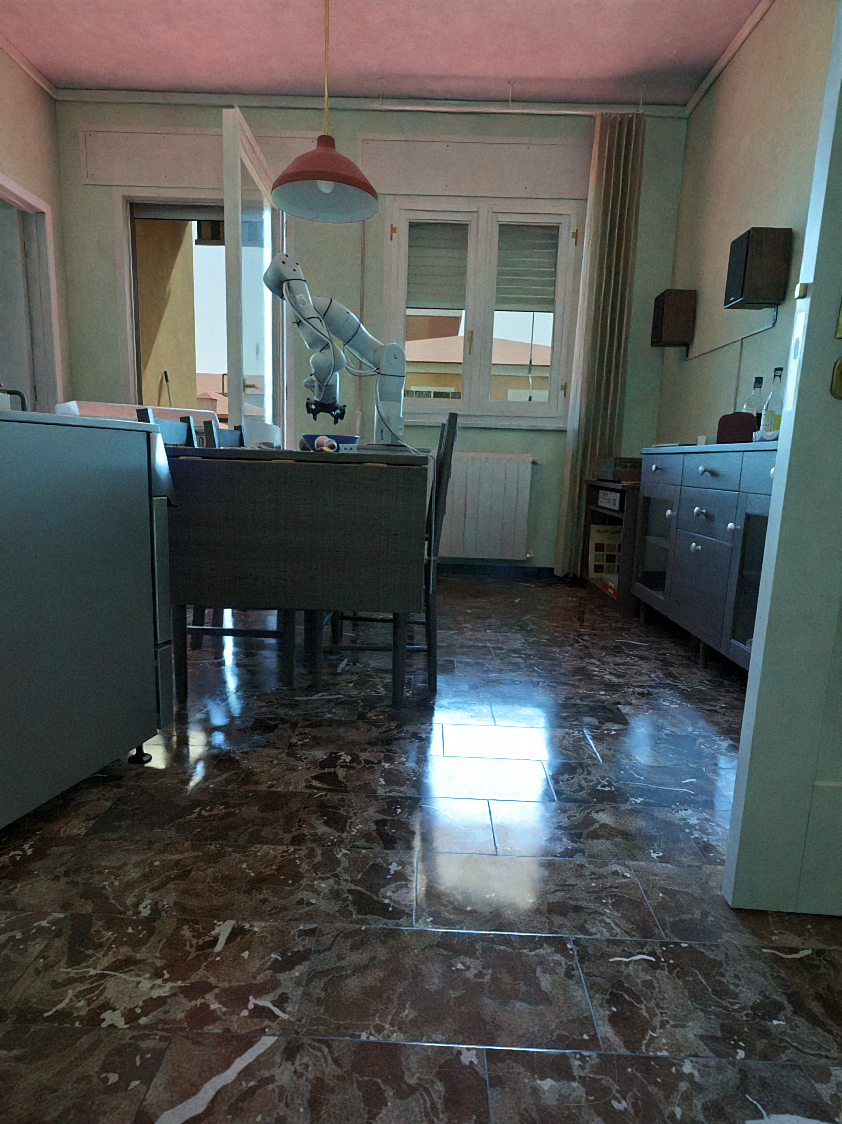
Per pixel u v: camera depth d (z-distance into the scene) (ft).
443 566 13.671
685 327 11.343
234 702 6.246
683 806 4.621
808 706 3.321
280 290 6.422
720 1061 2.652
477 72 11.254
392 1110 2.404
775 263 8.335
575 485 12.879
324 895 3.553
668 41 10.289
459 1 9.550
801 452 3.113
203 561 5.672
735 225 9.999
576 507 12.560
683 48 10.448
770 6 9.220
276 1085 2.483
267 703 6.249
